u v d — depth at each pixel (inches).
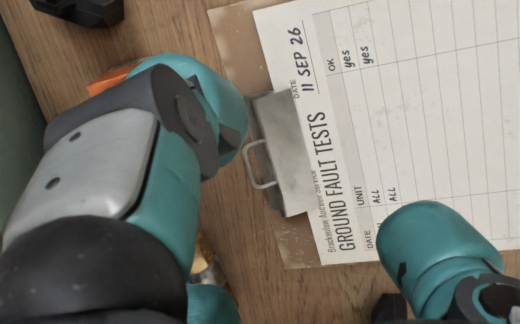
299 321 18.25
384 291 16.75
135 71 4.45
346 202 15.09
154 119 3.07
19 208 2.66
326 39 12.79
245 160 14.21
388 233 5.46
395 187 14.50
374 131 13.77
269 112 13.73
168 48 13.99
